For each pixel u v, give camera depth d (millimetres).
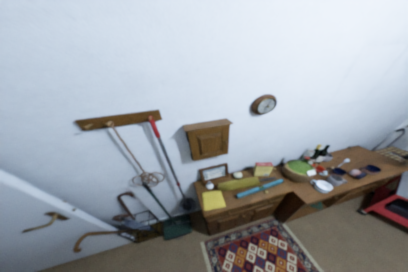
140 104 620
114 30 442
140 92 587
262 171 1112
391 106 1238
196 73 597
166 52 518
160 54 517
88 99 551
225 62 600
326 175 1219
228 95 712
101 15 413
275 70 690
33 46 418
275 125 975
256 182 1074
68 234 931
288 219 1302
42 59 441
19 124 544
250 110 820
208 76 620
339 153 1474
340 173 1208
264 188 1031
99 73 505
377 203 1302
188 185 1193
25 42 408
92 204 1007
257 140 1034
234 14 498
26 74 454
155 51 507
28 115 532
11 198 603
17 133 563
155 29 467
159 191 1133
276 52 631
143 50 496
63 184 808
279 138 1095
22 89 477
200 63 575
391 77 970
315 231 1357
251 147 1073
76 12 397
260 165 1070
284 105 868
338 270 1106
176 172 1025
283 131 1047
